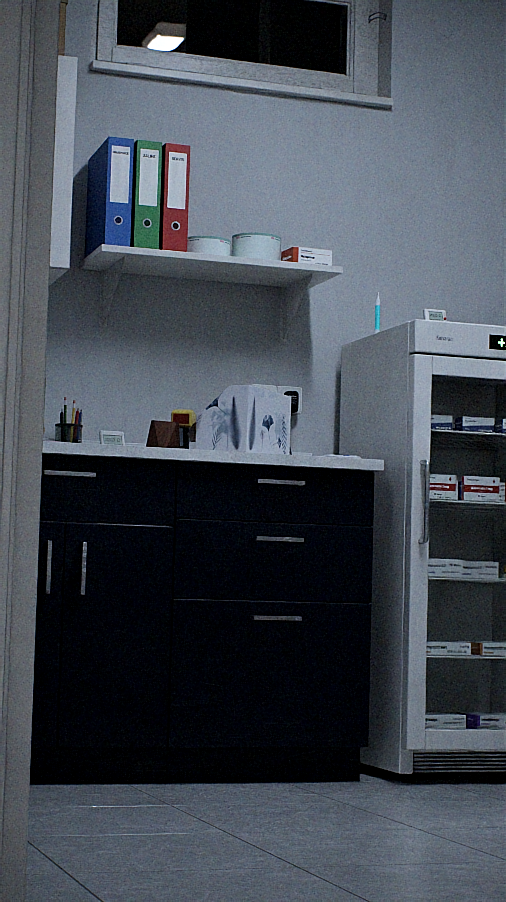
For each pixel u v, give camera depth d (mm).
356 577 4634
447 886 3005
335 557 4619
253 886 2952
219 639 4495
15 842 1476
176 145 4845
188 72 5154
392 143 5389
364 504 4657
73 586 4381
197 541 4497
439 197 5428
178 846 3388
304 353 5238
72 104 4747
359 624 4626
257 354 5188
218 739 4474
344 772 4644
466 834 3672
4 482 1370
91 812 3861
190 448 4663
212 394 5132
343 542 4630
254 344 5188
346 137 5339
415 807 4118
